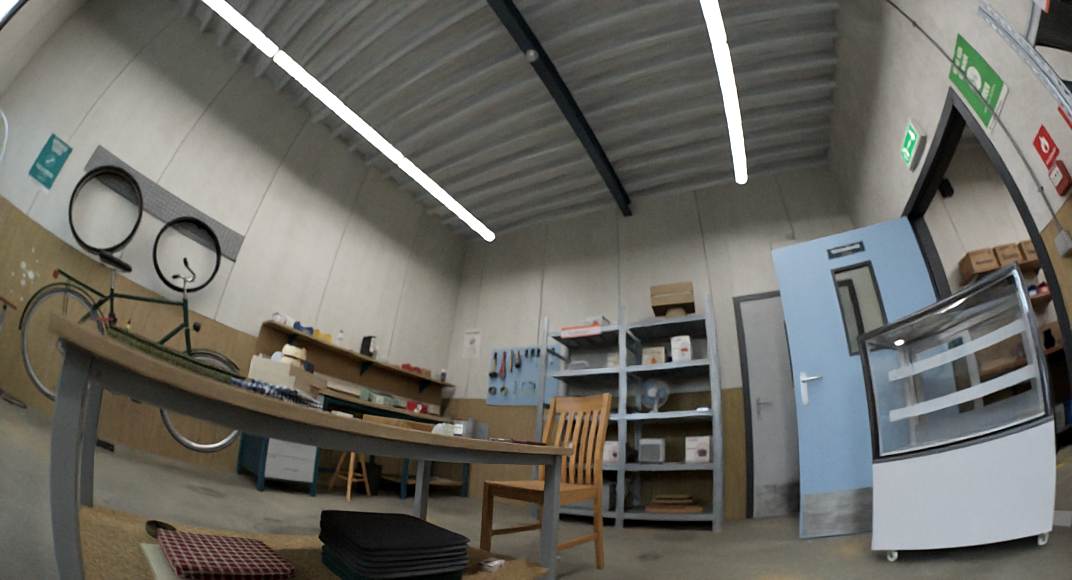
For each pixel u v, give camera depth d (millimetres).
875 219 2521
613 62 2894
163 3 1491
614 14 2396
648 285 4011
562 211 4935
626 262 4256
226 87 2382
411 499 3194
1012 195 762
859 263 2070
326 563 823
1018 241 1913
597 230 4634
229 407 450
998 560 407
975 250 2063
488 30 2593
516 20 2426
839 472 1713
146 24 1407
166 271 1946
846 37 1960
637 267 4163
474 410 4397
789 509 2466
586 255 4557
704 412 2722
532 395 4107
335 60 2748
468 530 2278
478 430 994
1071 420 812
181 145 2036
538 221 5099
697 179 4153
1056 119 357
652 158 3873
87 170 1220
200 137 2202
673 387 3446
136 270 1696
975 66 740
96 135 1249
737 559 1546
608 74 2977
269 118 2868
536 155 3910
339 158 3696
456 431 994
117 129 1431
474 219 4034
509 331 4634
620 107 3238
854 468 1660
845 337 1996
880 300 1901
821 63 2378
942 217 2565
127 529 410
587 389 3854
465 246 5649
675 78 2967
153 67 1623
